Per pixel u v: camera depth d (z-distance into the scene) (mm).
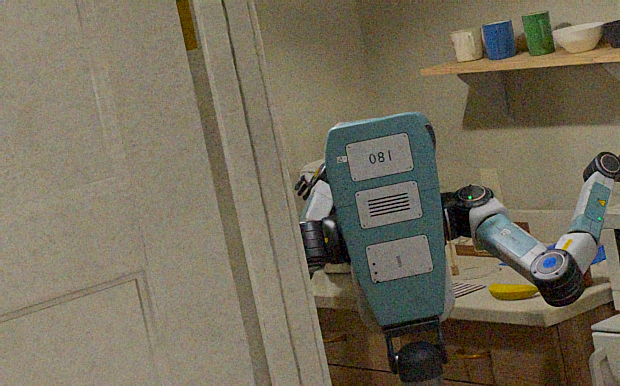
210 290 2164
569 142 4931
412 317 4139
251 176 2238
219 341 2171
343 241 4146
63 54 2073
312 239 4164
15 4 2040
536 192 5081
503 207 4116
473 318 4472
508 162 5144
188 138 2149
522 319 4328
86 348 2086
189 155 2150
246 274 2245
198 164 2157
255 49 2259
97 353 2093
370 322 4178
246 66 2250
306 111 5407
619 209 4278
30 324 2047
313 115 5422
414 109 5418
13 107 2038
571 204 4981
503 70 5066
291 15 5381
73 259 2064
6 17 2034
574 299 3898
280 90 5353
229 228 2231
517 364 4420
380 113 5551
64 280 2058
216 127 2223
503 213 4119
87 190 2082
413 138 4087
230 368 2179
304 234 4166
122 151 2101
